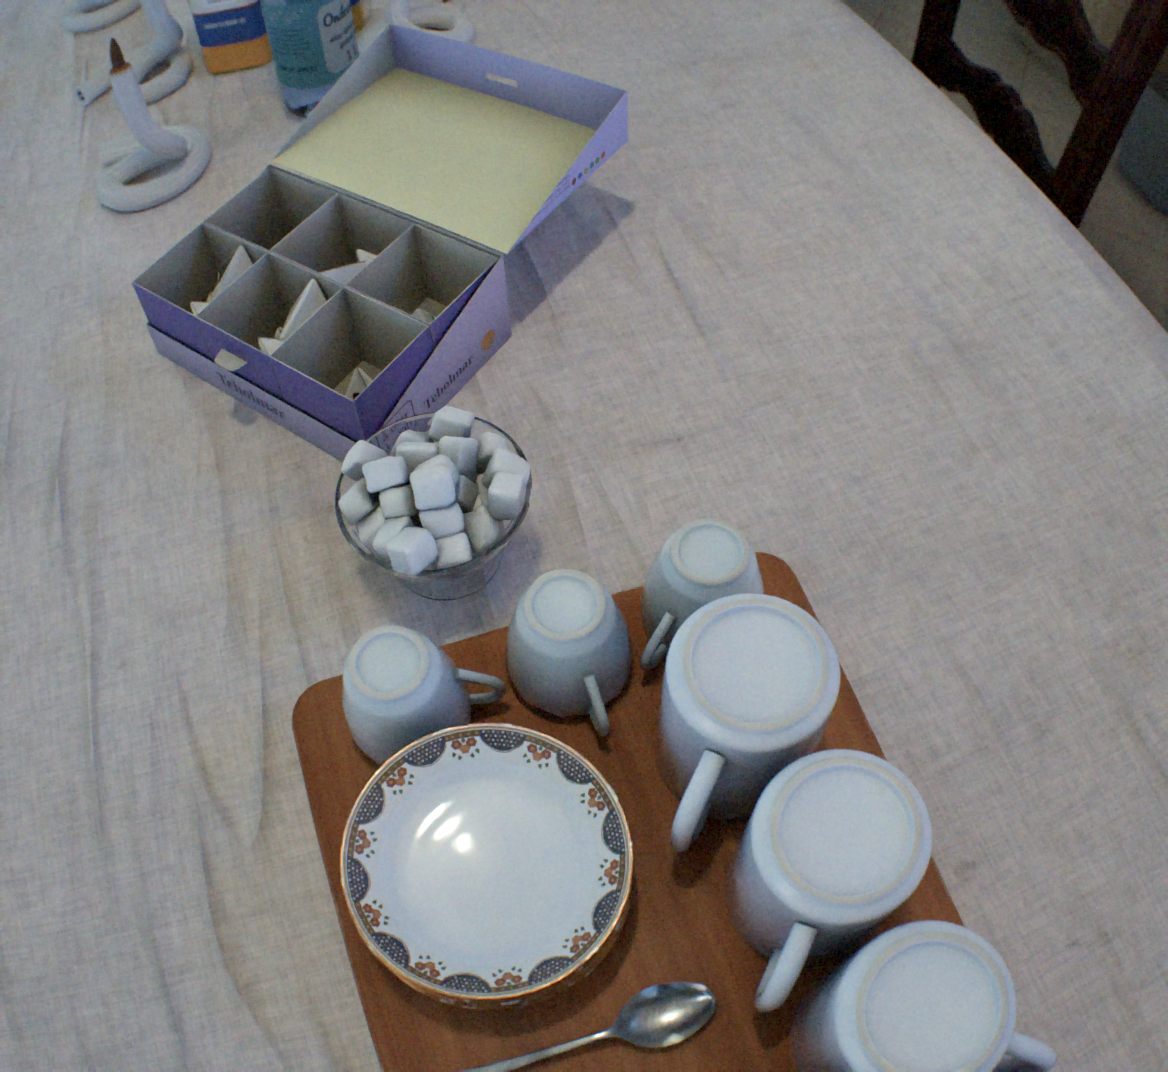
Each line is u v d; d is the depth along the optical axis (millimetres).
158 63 933
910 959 353
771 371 664
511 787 451
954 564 579
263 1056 429
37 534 602
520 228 641
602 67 879
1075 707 524
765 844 382
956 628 555
